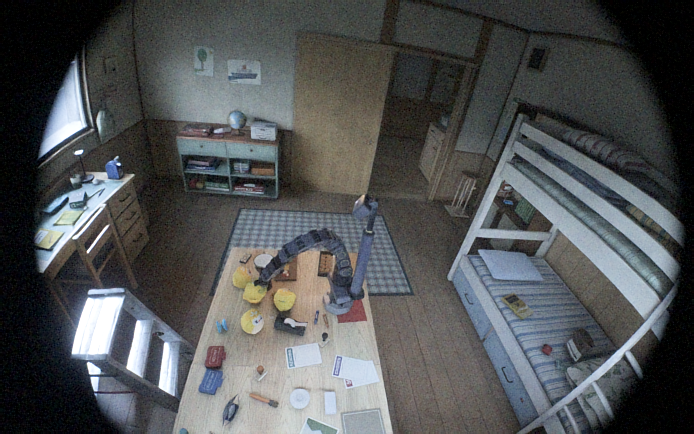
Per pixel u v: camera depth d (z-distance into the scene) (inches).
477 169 164.49
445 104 260.23
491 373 82.38
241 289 59.24
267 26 112.95
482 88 138.04
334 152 147.32
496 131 150.57
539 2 69.49
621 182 49.44
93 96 87.93
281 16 111.48
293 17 112.29
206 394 40.71
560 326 80.79
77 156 85.13
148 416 57.21
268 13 110.16
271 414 40.27
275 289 60.81
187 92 123.30
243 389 42.59
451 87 252.16
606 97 86.77
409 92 251.12
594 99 91.80
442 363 83.46
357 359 50.23
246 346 48.89
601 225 56.52
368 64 125.29
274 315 55.36
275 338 51.26
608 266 51.19
